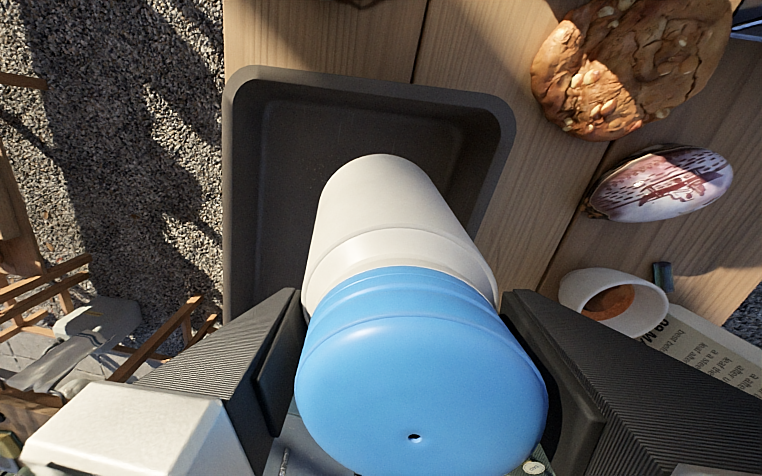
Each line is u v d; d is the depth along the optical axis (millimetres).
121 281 1535
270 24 220
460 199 215
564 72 189
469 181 206
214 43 996
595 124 190
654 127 204
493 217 248
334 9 209
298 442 285
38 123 1238
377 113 226
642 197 192
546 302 51
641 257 239
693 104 195
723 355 190
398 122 228
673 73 169
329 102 223
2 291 1132
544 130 216
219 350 52
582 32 178
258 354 50
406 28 206
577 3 185
